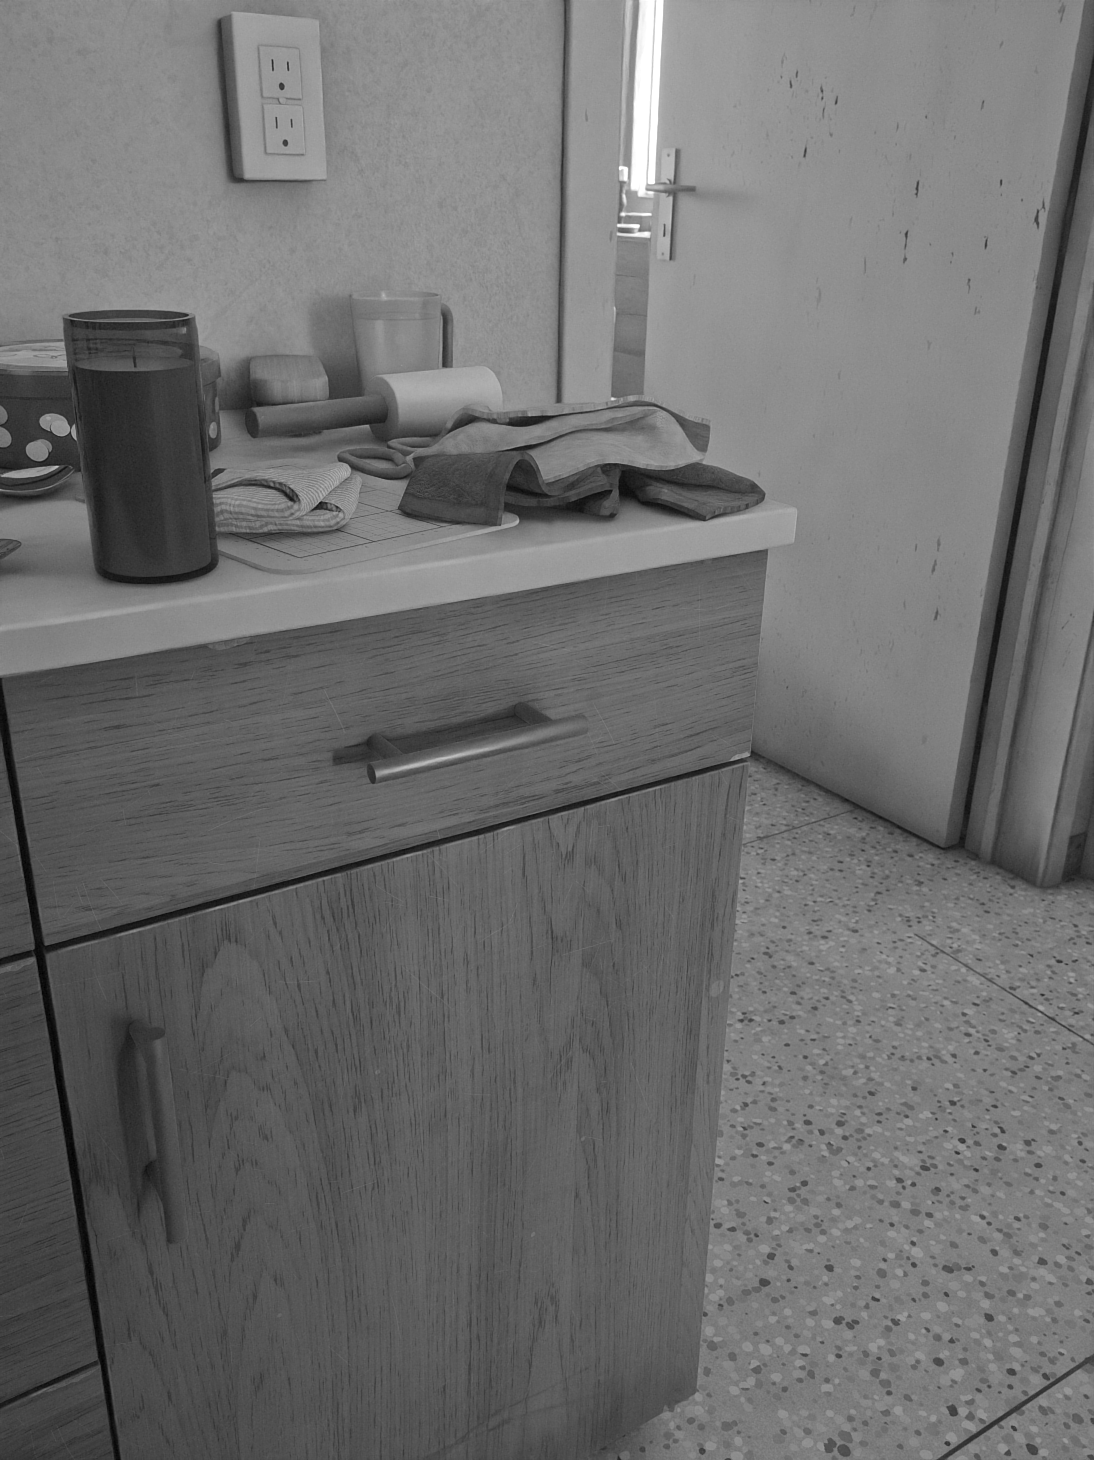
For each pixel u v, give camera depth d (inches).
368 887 29.56
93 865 25.77
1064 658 76.98
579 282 49.07
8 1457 29.75
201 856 26.99
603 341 50.53
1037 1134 60.84
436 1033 32.25
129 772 25.49
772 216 87.05
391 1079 31.98
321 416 37.06
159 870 26.59
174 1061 28.40
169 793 26.10
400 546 27.70
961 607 80.64
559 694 30.58
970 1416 47.09
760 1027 68.03
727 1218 55.59
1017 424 75.20
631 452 31.41
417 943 30.91
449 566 27.19
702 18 88.75
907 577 83.73
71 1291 29.08
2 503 31.06
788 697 95.53
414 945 30.88
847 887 81.63
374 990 30.71
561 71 46.30
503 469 28.94
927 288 77.89
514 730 28.33
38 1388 29.67
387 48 42.82
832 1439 46.12
